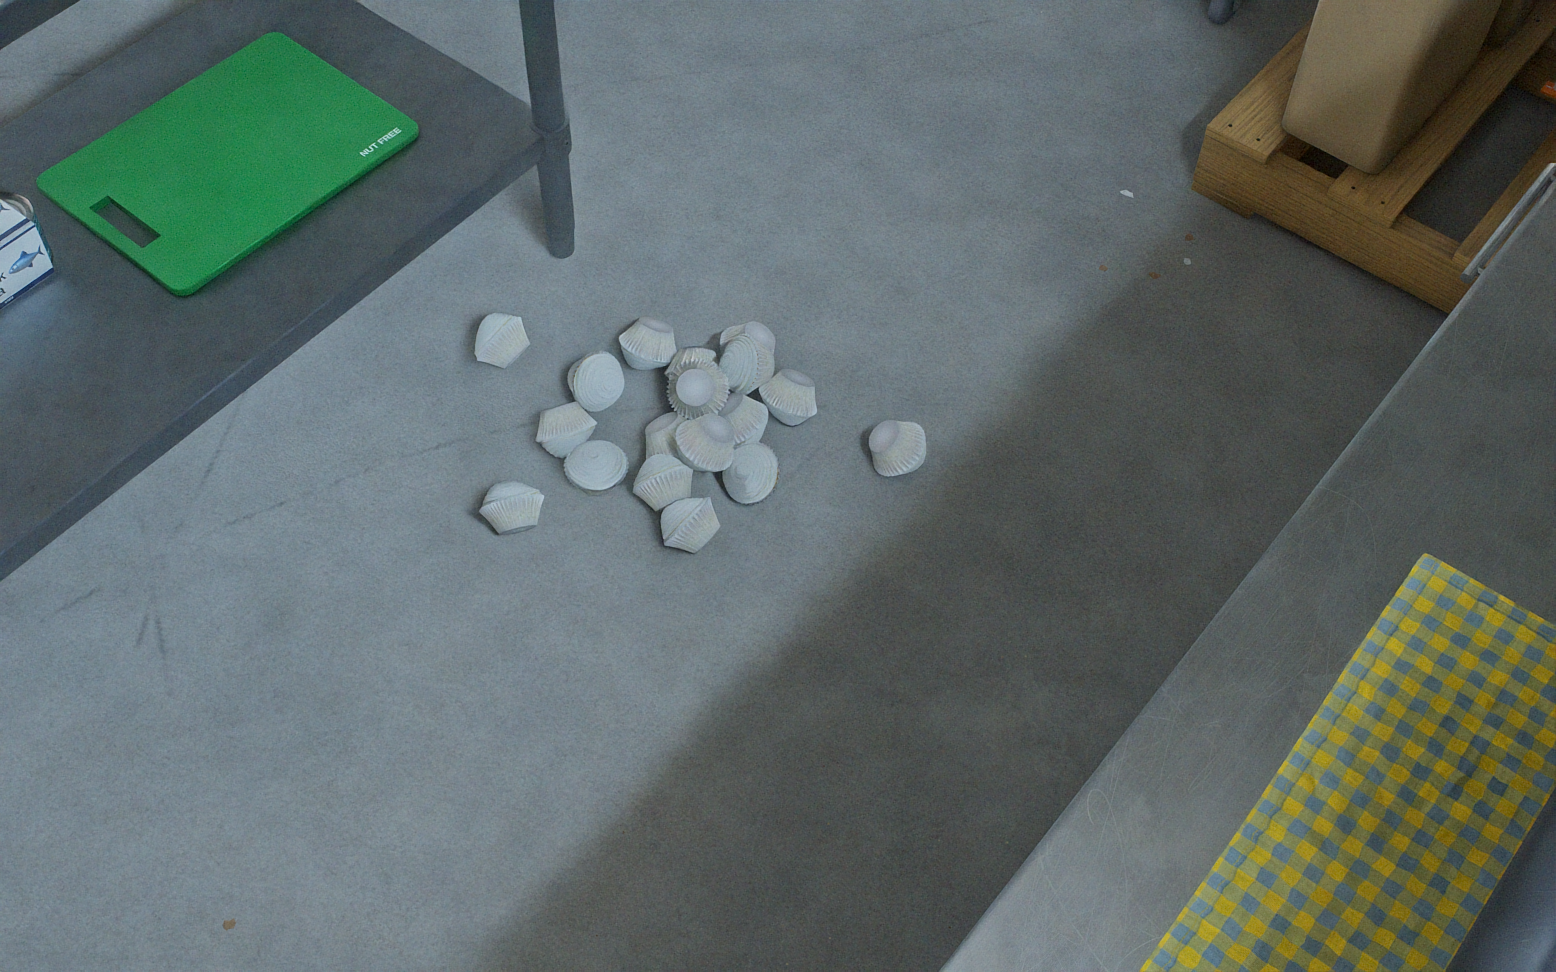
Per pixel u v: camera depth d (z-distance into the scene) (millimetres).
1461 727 1100
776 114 2709
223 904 1953
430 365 2403
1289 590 1156
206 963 1914
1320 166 2682
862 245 2557
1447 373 1267
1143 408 2400
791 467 2323
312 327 2147
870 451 2343
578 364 2333
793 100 2728
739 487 2247
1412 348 2478
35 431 2019
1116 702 2136
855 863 2005
